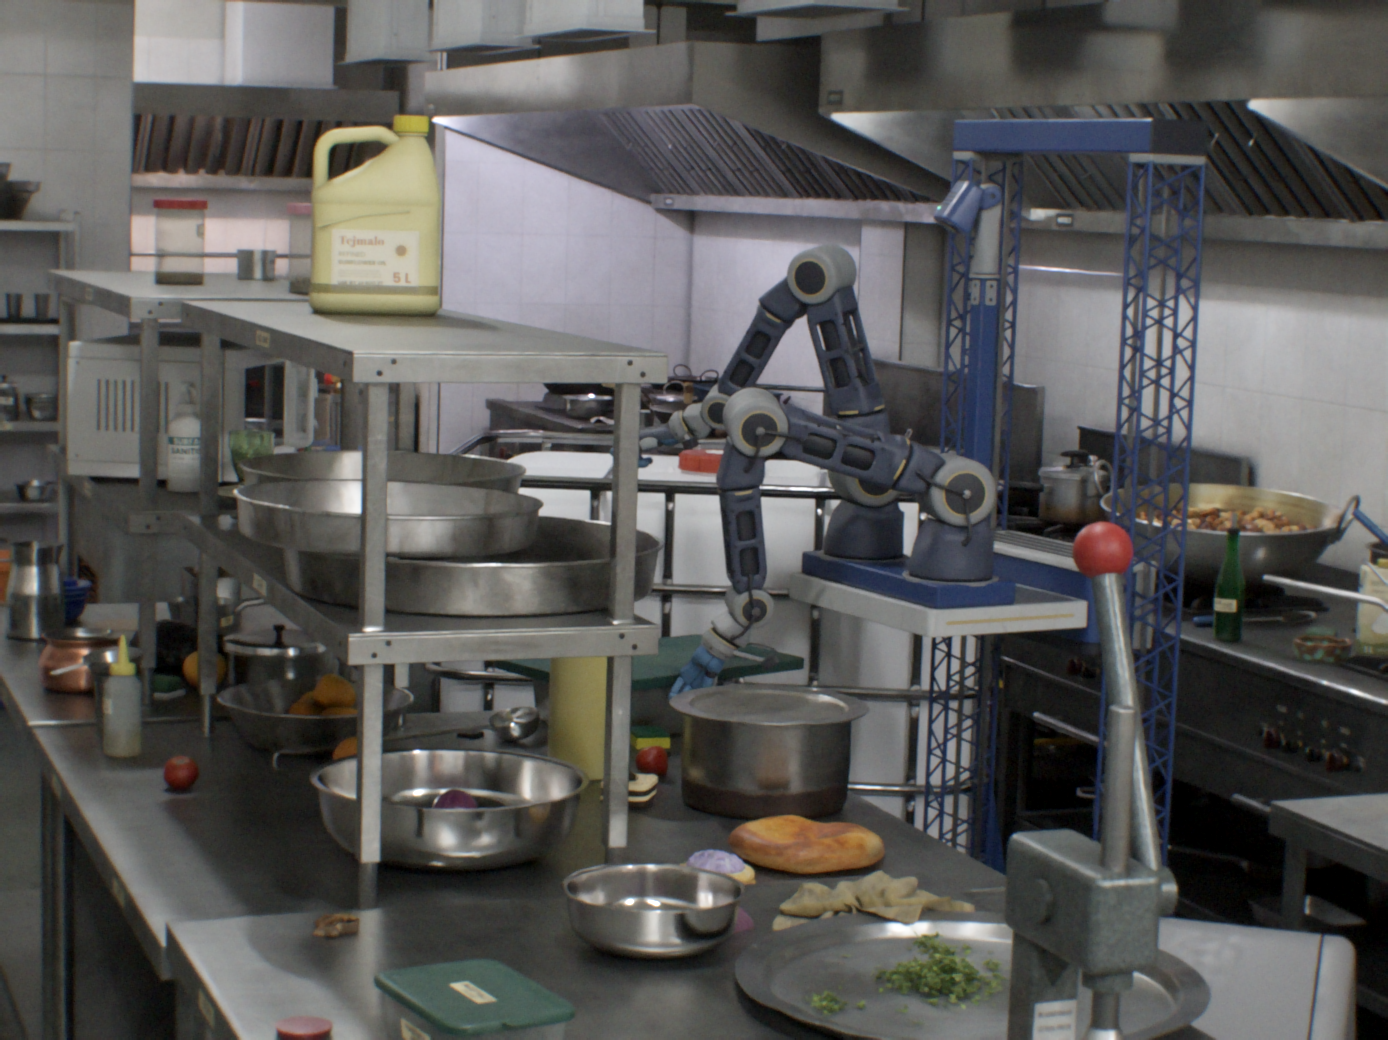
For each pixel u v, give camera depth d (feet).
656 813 13.156
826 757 13.112
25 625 17.339
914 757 18.631
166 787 13.333
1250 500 22.751
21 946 17.531
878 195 30.019
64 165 34.342
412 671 24.557
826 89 25.570
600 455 21.178
